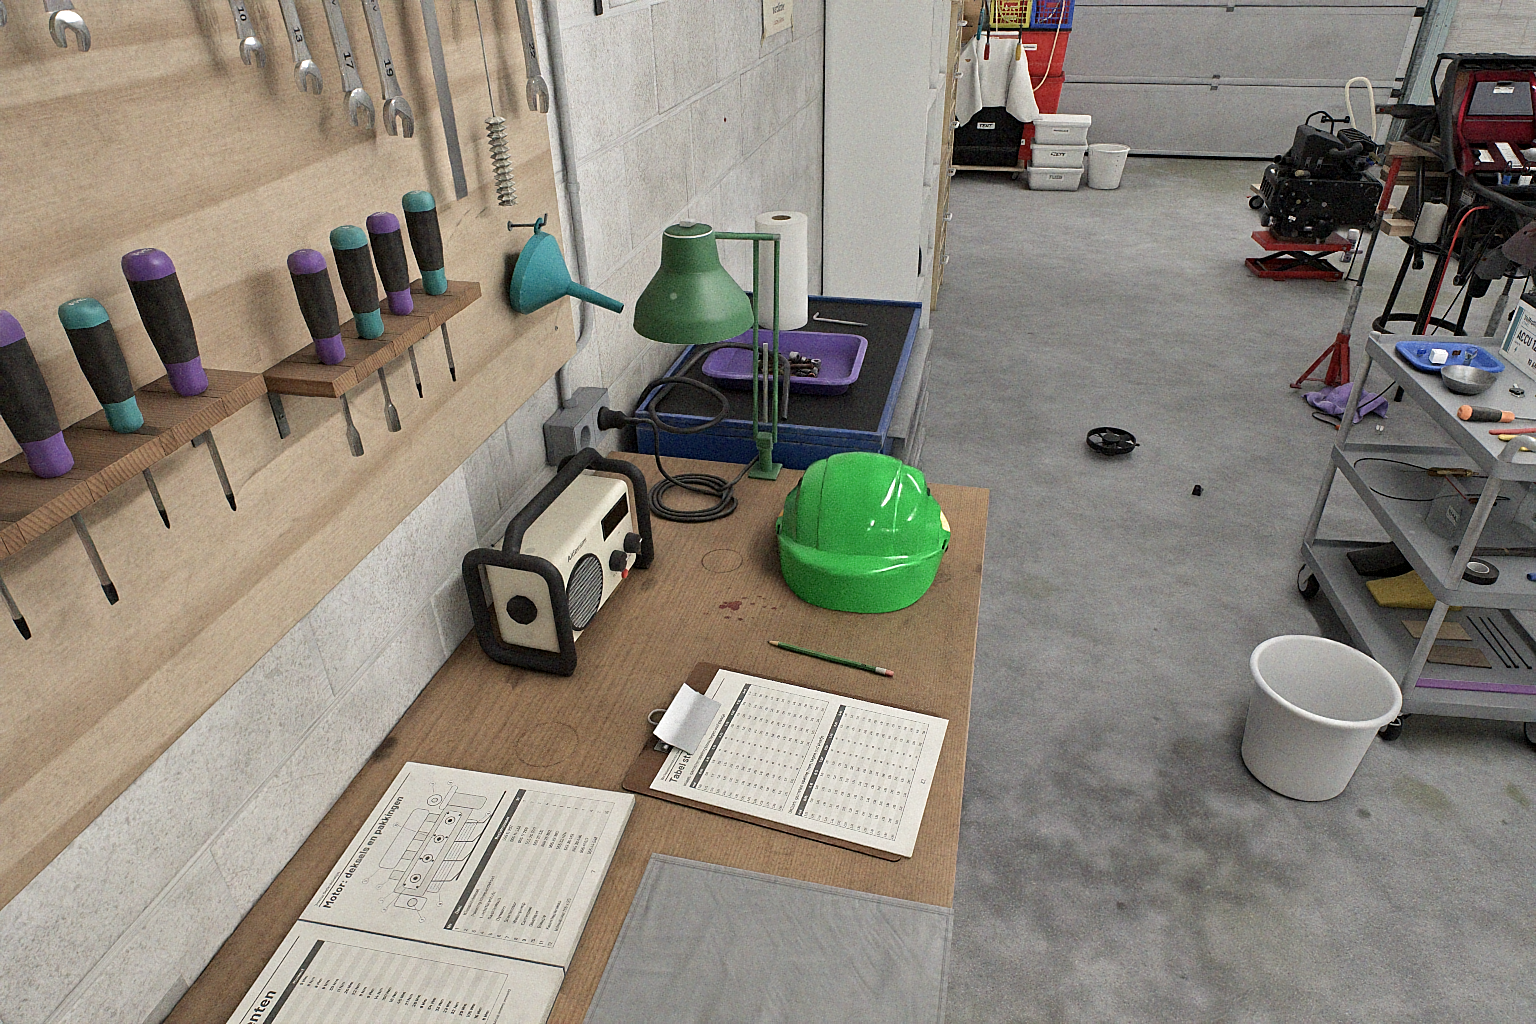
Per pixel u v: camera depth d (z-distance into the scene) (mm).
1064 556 3048
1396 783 2247
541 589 1216
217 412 719
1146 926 1946
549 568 1174
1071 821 2171
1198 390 4058
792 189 3067
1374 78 7098
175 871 879
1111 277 5290
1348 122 7270
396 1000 876
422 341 1099
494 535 1398
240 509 855
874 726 1170
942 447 3672
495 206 1224
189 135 760
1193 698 2497
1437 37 6840
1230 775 2276
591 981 902
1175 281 5218
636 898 975
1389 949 1894
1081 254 5643
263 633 899
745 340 2039
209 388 736
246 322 838
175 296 690
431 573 1247
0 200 623
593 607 1316
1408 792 2224
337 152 928
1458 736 2369
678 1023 865
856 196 3520
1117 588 2902
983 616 2799
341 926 941
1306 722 2077
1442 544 2257
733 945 929
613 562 1347
